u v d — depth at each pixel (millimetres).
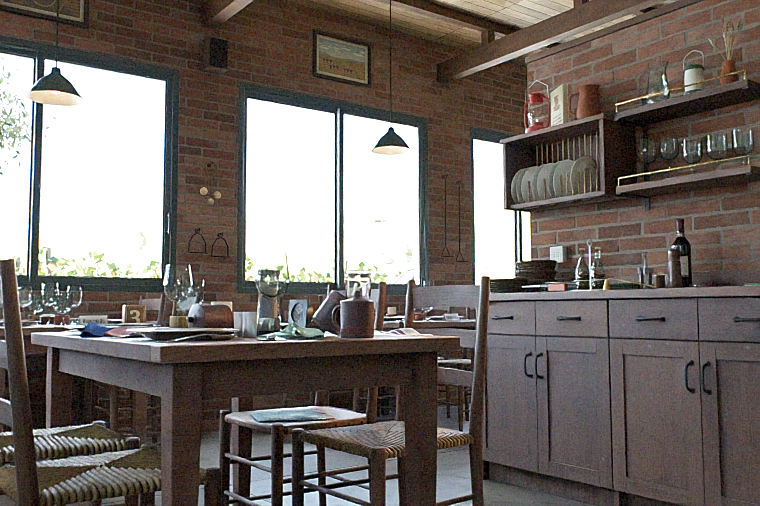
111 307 4801
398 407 2440
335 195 5942
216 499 1655
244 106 5509
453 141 6661
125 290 4859
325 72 5885
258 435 4921
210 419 5146
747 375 2558
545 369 3273
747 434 2550
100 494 1528
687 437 2719
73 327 2173
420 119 6447
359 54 6094
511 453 3415
